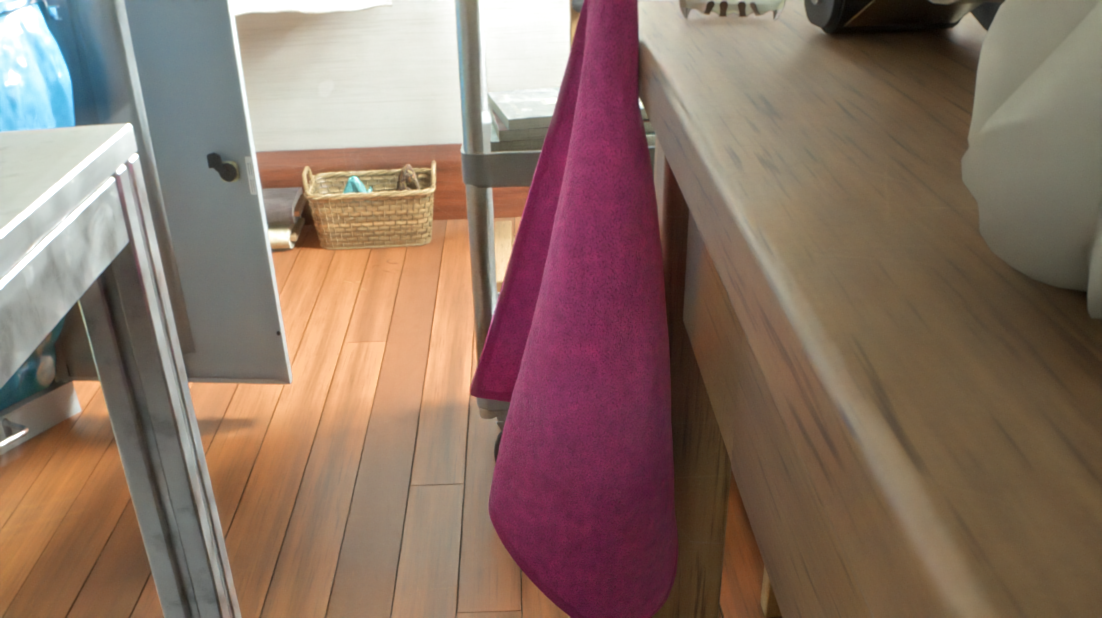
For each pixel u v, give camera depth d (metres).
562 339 0.479
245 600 1.432
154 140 1.636
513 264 0.520
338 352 2.080
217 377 1.850
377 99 2.581
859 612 0.262
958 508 0.144
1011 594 0.128
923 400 0.169
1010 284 0.208
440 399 1.901
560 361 0.483
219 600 0.754
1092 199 0.182
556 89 1.548
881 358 0.182
